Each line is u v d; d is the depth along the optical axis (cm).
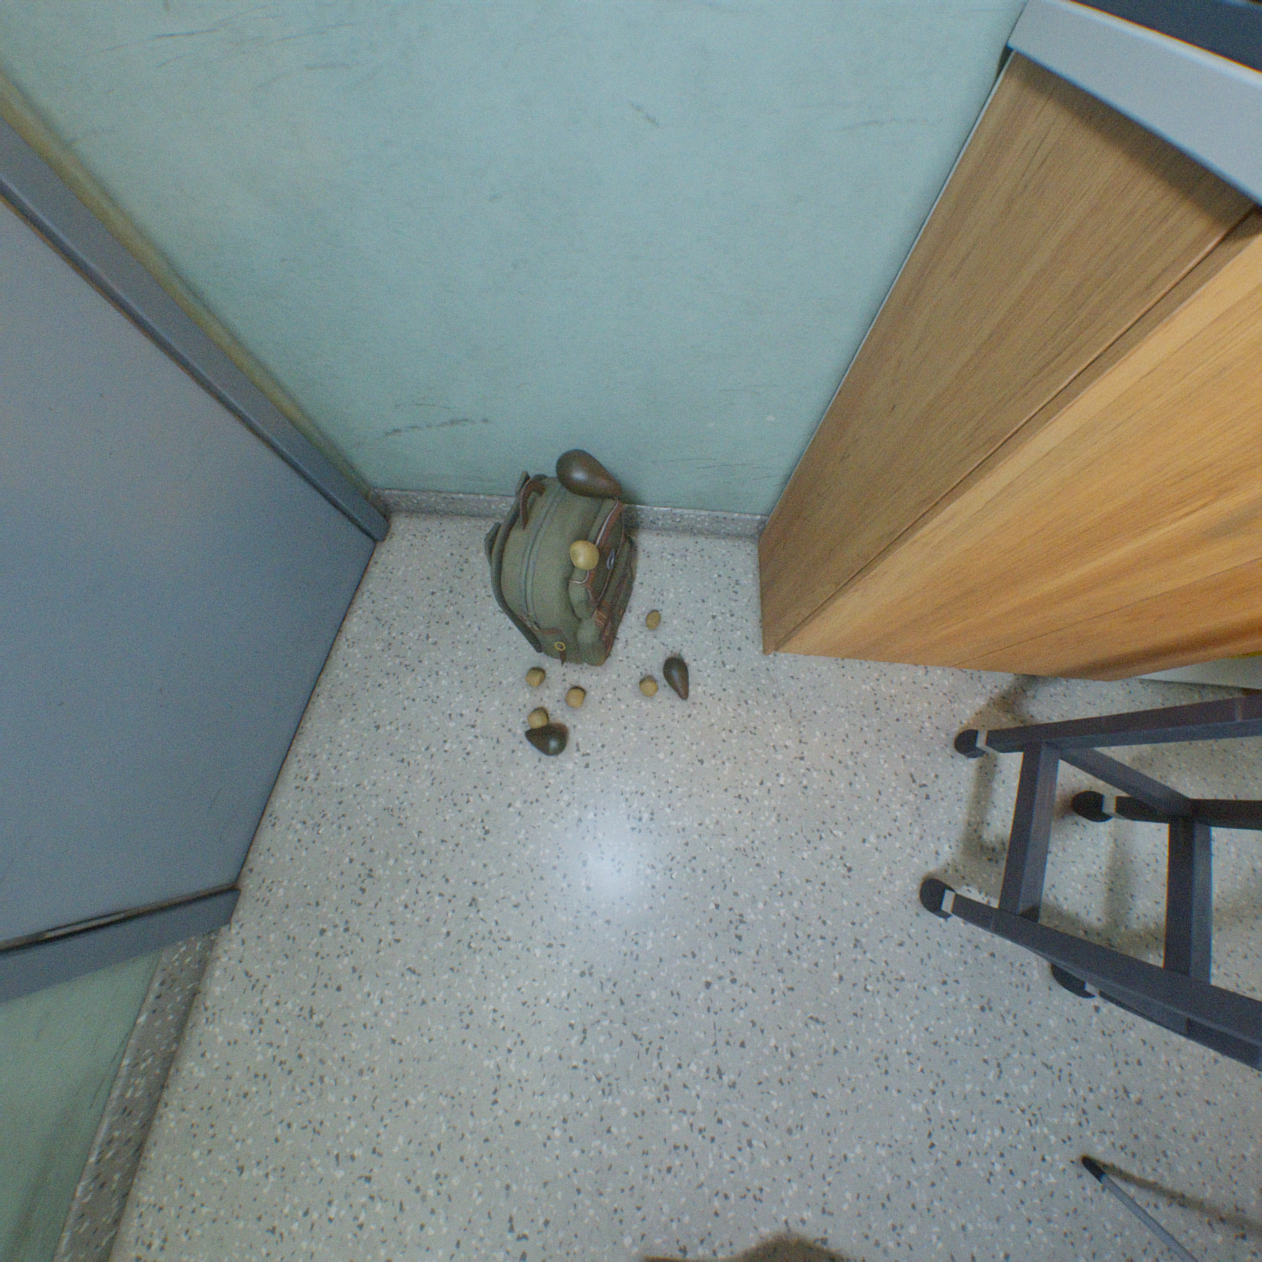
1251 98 14.9
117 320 46.5
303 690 83.0
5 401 38.0
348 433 82.0
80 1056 47.9
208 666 63.2
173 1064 59.1
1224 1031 30.2
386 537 103.7
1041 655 68.8
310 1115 57.1
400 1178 54.3
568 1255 51.0
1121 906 68.3
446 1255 50.8
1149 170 19.9
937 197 39.7
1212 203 17.2
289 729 80.2
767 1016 62.9
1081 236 24.0
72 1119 46.5
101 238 42.8
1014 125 29.2
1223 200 16.7
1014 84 29.1
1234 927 66.1
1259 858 70.8
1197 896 51.6
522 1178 54.6
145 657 54.1
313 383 70.5
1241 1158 52.5
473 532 104.2
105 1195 48.9
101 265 43.3
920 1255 50.3
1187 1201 50.8
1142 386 23.1
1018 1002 62.9
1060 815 75.1
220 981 64.1
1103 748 80.5
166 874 58.3
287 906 69.1
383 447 85.3
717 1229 52.2
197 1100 57.3
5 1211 39.3
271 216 46.4
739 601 95.5
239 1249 50.1
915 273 42.5
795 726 83.0
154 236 48.5
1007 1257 49.7
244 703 70.0
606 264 49.6
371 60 34.0
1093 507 33.5
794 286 49.8
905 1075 59.3
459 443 82.4
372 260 50.9
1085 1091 57.5
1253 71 15.5
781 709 84.5
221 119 37.9
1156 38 18.5
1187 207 18.2
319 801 76.7
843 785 78.0
